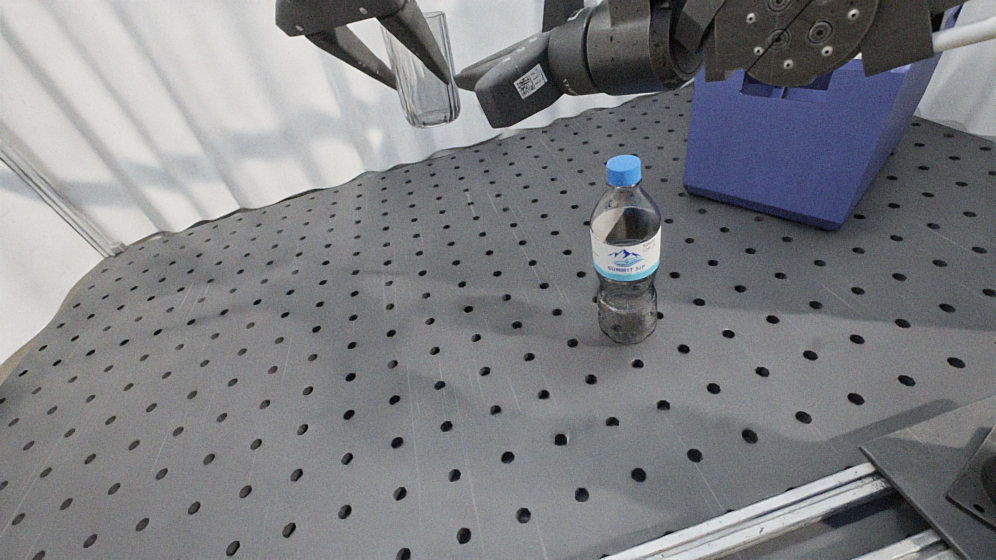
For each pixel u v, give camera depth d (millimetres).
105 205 814
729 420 367
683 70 239
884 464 297
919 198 530
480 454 387
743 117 498
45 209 752
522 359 459
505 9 779
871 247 485
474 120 885
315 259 687
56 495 438
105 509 415
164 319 641
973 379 353
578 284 530
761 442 349
